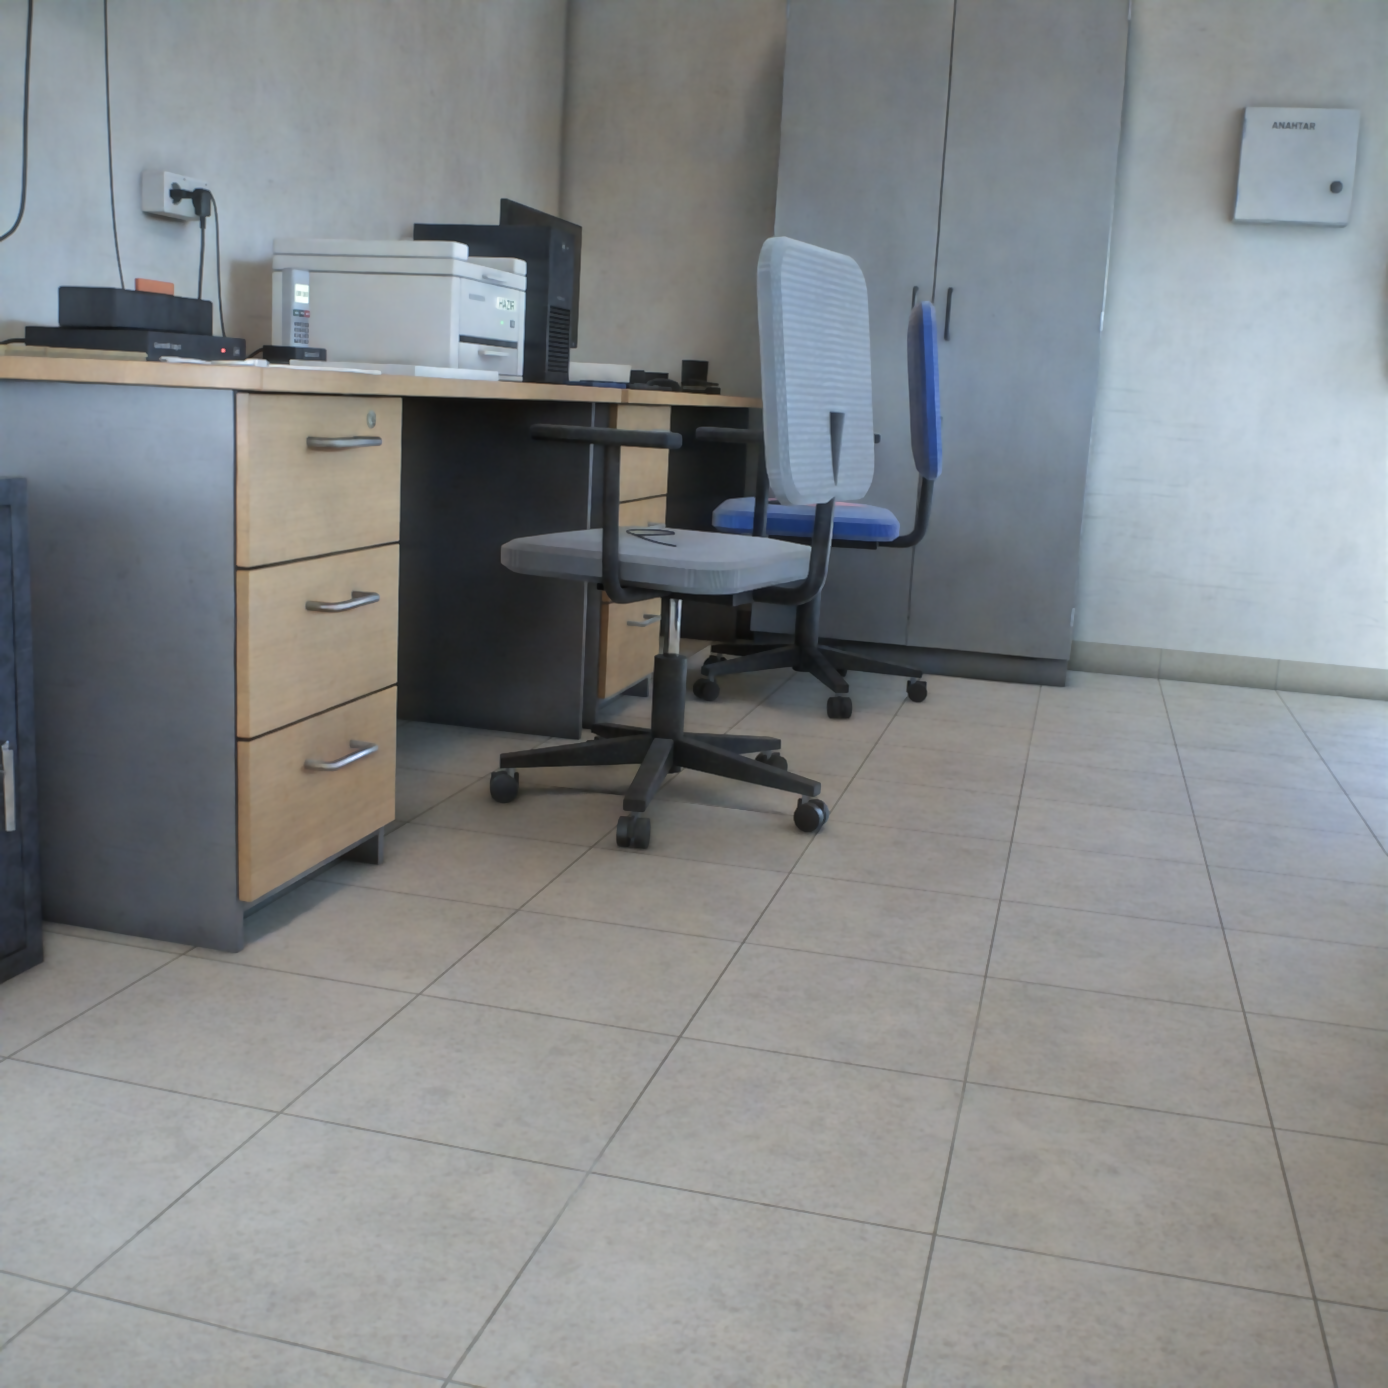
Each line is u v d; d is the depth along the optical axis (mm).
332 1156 1414
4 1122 1434
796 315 2334
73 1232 1257
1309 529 4170
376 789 2205
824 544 2505
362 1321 1164
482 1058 1643
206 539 1806
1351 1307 1248
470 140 3868
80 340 2108
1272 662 4257
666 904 2179
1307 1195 1434
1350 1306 1250
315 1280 1214
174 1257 1232
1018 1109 1590
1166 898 2328
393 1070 1601
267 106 2923
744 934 2074
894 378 4045
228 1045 1635
